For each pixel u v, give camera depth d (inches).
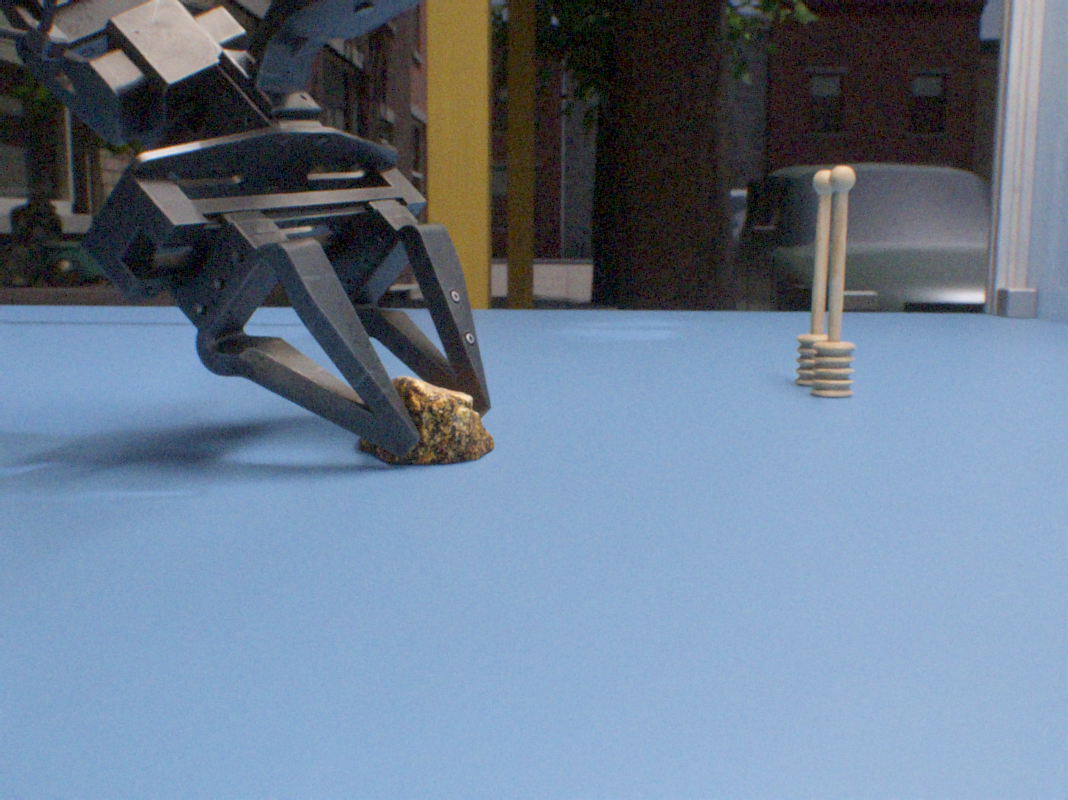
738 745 7.33
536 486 14.66
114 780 6.82
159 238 14.26
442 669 8.56
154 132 16.99
